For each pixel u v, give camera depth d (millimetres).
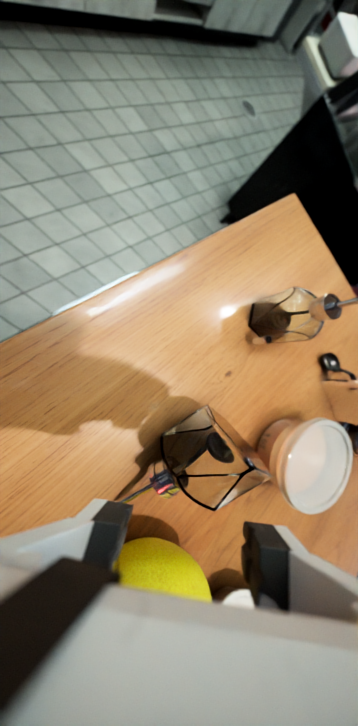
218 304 211
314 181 956
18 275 849
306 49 699
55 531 51
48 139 930
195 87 1352
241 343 223
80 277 959
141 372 169
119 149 1083
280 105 1790
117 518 62
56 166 938
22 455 130
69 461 142
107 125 1061
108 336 159
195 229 1285
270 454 204
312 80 741
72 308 148
